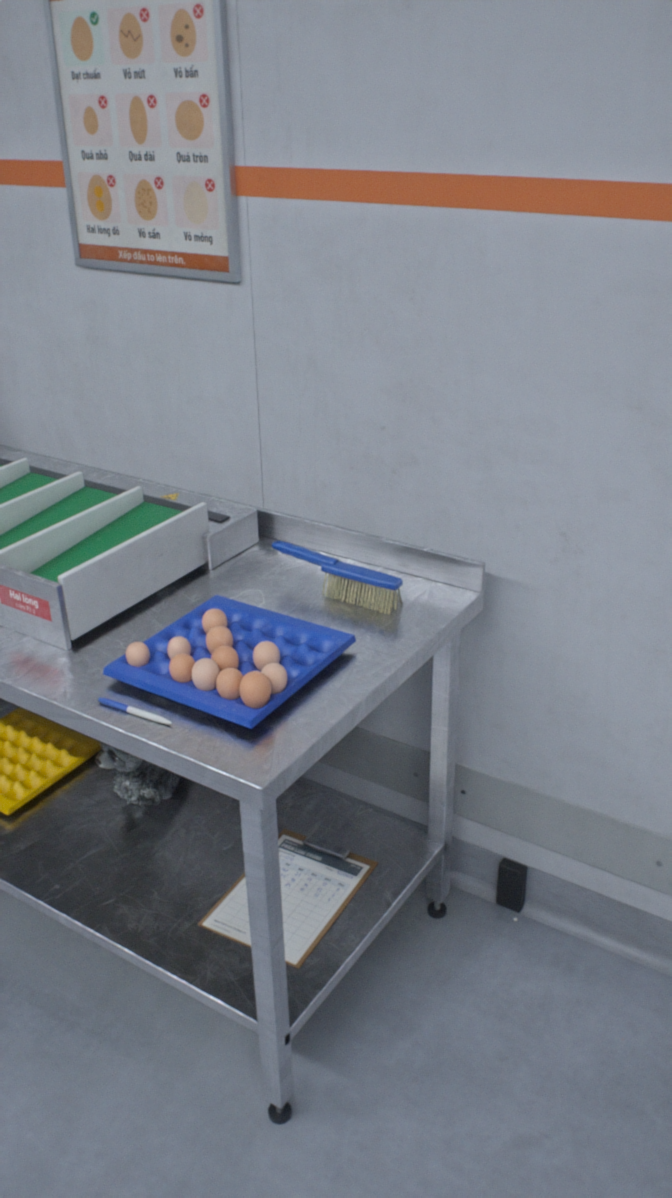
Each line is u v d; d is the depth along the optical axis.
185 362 2.217
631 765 1.996
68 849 2.178
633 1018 2.024
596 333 1.692
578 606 1.920
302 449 2.135
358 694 1.630
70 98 2.084
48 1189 1.731
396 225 1.813
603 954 2.173
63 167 2.163
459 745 2.222
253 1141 1.807
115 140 2.064
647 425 1.707
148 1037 2.010
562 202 1.635
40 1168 1.766
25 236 2.333
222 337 2.133
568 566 1.897
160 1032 2.020
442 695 2.007
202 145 1.954
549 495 1.861
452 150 1.702
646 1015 2.029
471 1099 1.873
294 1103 1.874
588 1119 1.830
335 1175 1.747
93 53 2.007
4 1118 1.854
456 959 2.172
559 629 1.963
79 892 2.063
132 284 2.212
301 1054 1.969
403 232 1.811
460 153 1.696
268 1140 1.808
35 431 2.589
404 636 1.791
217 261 2.044
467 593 1.930
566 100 1.569
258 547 2.132
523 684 2.062
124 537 1.971
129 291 2.225
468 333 1.821
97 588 1.797
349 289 1.919
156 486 2.247
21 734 2.508
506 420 1.848
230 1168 1.762
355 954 1.916
